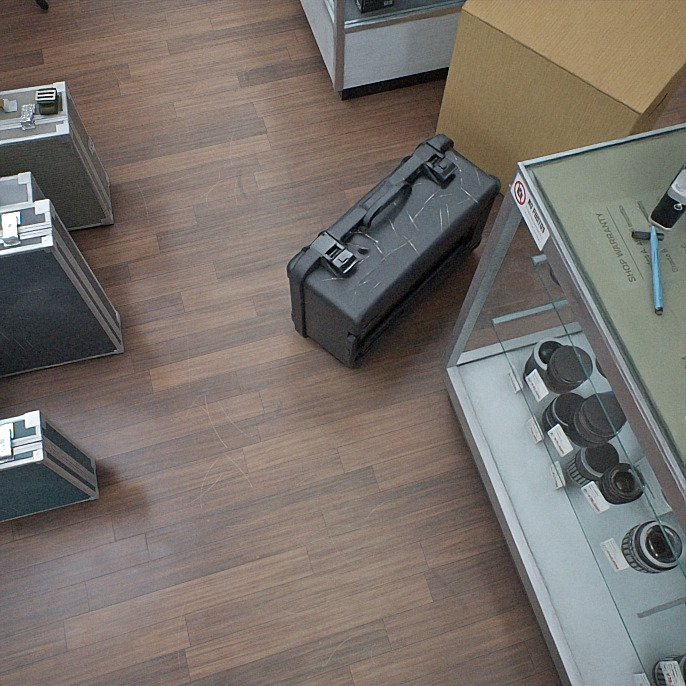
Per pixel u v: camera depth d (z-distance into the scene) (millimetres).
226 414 1730
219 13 2330
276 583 1562
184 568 1572
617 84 1541
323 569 1577
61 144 1645
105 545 1589
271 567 1577
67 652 1493
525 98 1712
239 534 1606
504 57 1666
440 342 1827
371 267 1546
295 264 1521
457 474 1678
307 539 1605
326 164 2069
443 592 1562
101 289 1681
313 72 2226
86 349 1727
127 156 2066
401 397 1759
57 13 2314
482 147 1947
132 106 2149
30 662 1483
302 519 1624
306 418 1730
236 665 1489
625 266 860
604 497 1181
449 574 1579
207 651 1500
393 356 1807
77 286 1467
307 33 2300
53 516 1614
